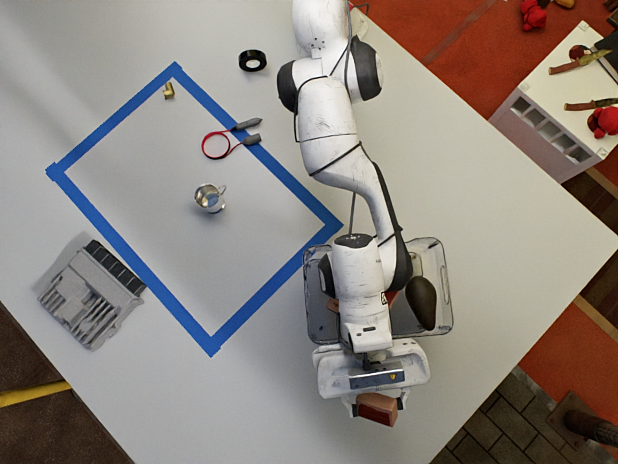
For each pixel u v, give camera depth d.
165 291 1.144
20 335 1.960
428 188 1.202
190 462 1.060
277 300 1.140
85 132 1.235
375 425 1.078
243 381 1.099
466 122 1.242
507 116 1.901
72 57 1.283
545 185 1.204
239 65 1.233
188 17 1.310
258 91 1.261
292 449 1.067
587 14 2.301
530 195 1.198
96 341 1.106
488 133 1.235
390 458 1.063
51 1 1.322
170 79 1.268
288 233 1.176
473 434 1.878
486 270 1.156
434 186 1.203
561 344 1.956
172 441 1.070
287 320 1.130
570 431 1.874
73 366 1.105
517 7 2.308
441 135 1.234
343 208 1.190
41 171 1.211
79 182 1.205
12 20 1.309
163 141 1.229
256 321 1.129
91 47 1.290
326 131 0.770
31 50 1.288
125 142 1.229
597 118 1.675
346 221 1.183
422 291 0.883
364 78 0.824
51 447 1.865
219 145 1.227
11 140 1.230
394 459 1.062
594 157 1.688
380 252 0.829
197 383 1.098
